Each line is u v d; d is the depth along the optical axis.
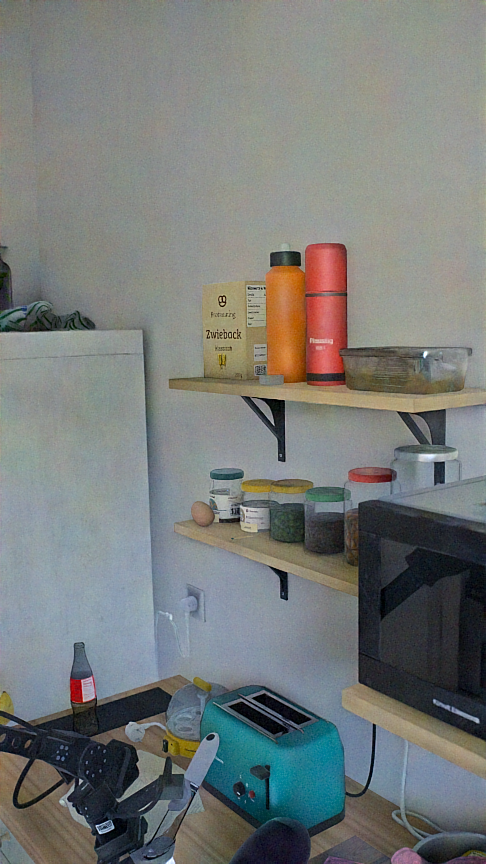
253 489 1.601
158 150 2.002
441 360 1.215
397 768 1.539
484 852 1.243
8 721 1.737
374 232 1.457
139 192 2.093
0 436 1.852
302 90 1.570
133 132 2.090
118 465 2.039
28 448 1.894
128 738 1.821
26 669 1.940
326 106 1.522
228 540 1.572
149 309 2.108
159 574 2.199
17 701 1.933
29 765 1.191
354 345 1.526
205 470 1.970
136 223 2.120
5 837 1.626
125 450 2.047
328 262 1.385
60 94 2.406
